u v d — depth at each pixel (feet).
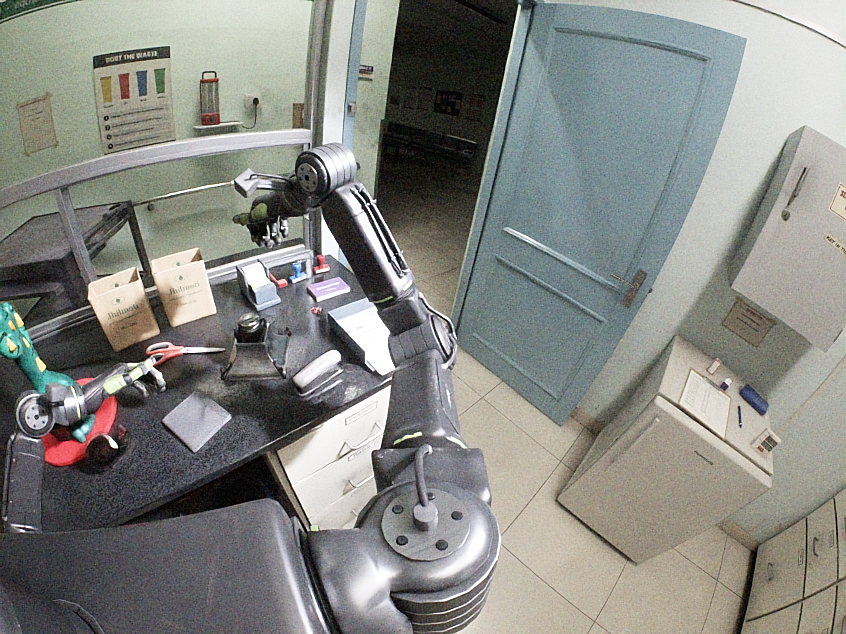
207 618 0.284
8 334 0.835
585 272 4.579
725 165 2.955
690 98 2.706
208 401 1.786
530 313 5.622
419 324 1.498
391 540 0.526
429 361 1.239
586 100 3.676
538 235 5.031
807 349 2.626
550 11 3.421
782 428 2.989
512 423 5.788
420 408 1.000
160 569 0.315
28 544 0.214
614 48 3.096
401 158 24.953
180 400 1.776
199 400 1.777
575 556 3.766
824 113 1.701
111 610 0.224
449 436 0.887
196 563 0.347
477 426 5.639
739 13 1.950
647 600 3.080
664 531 3.072
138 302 1.939
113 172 1.772
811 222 1.902
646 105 3.132
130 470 1.295
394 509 0.596
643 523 3.304
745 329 3.312
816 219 1.849
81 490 1.068
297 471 2.165
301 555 0.453
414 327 1.501
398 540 0.523
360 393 2.155
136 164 1.874
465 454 0.808
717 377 3.351
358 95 7.065
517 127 4.601
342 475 2.736
